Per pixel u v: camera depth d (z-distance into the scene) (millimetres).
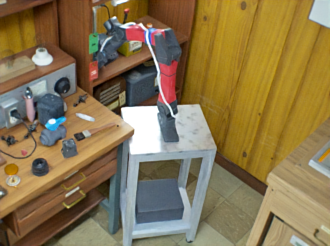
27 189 1643
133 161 1939
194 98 2848
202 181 2127
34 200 1719
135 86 2519
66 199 1884
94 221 2500
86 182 1935
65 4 1970
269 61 2332
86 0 1854
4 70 1826
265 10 2218
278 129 2486
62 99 1880
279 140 2520
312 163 1685
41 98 1848
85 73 2100
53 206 1837
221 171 2901
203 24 2533
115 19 1998
